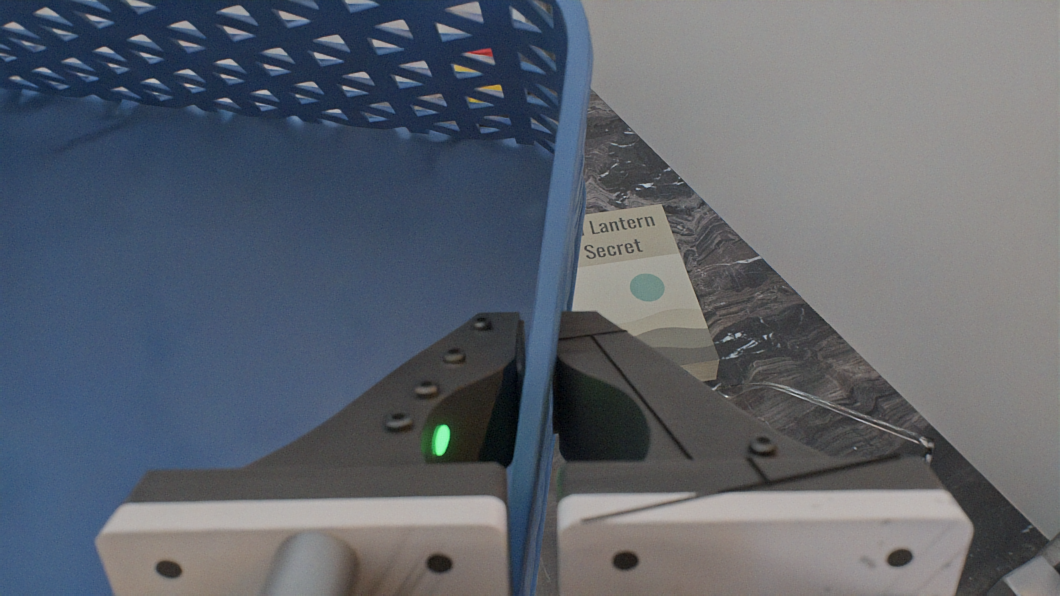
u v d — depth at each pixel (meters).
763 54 0.544
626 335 0.140
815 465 0.086
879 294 0.526
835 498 0.081
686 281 0.600
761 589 0.083
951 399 0.500
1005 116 0.389
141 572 0.082
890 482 0.083
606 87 0.797
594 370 0.128
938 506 0.080
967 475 0.501
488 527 0.079
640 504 0.081
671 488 0.083
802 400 0.548
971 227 0.434
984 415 0.479
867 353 0.562
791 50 0.516
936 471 0.504
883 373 0.554
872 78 0.460
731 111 0.606
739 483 0.084
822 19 0.480
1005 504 0.486
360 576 0.082
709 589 0.083
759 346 0.583
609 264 0.618
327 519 0.080
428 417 0.115
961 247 0.446
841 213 0.531
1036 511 0.470
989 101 0.394
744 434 0.109
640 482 0.084
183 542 0.080
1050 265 0.397
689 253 0.654
